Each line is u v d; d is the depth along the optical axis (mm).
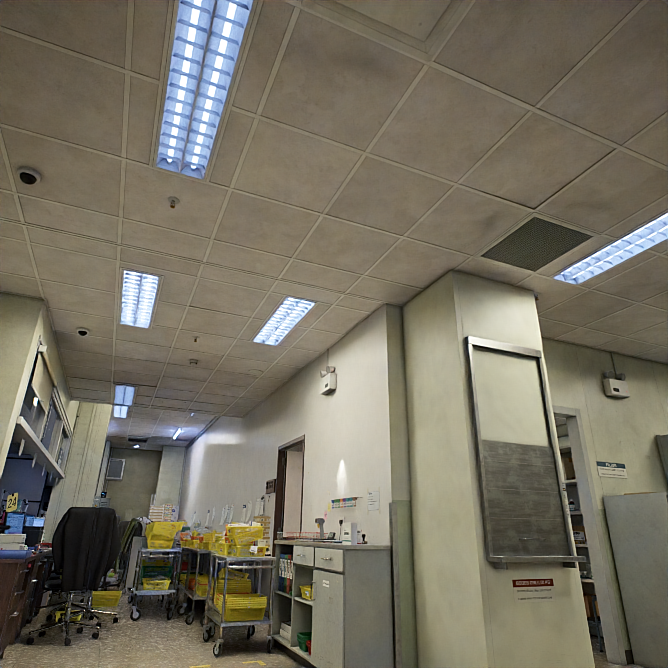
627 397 5138
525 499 3238
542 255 3542
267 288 4094
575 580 3200
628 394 5112
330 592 3479
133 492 15435
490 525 3055
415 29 1957
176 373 6354
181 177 2821
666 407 5436
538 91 2240
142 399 7672
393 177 2795
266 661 3930
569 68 2128
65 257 3673
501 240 3363
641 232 3326
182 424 12103
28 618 5241
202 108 2378
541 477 3361
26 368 4149
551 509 3298
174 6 1893
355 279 3927
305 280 3954
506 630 2870
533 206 3036
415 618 3422
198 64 2140
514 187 2866
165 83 2220
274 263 3712
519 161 2663
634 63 2100
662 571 3941
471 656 2874
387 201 2998
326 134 2500
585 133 2465
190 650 4251
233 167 2737
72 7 1910
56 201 3045
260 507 6728
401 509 3673
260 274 3864
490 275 3834
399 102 2304
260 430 7504
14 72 2186
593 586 5500
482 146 2562
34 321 4244
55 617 5723
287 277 3912
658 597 3936
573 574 3210
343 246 3477
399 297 4215
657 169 2703
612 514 4413
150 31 1997
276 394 7027
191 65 2212
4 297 4214
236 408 8120
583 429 4774
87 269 3838
